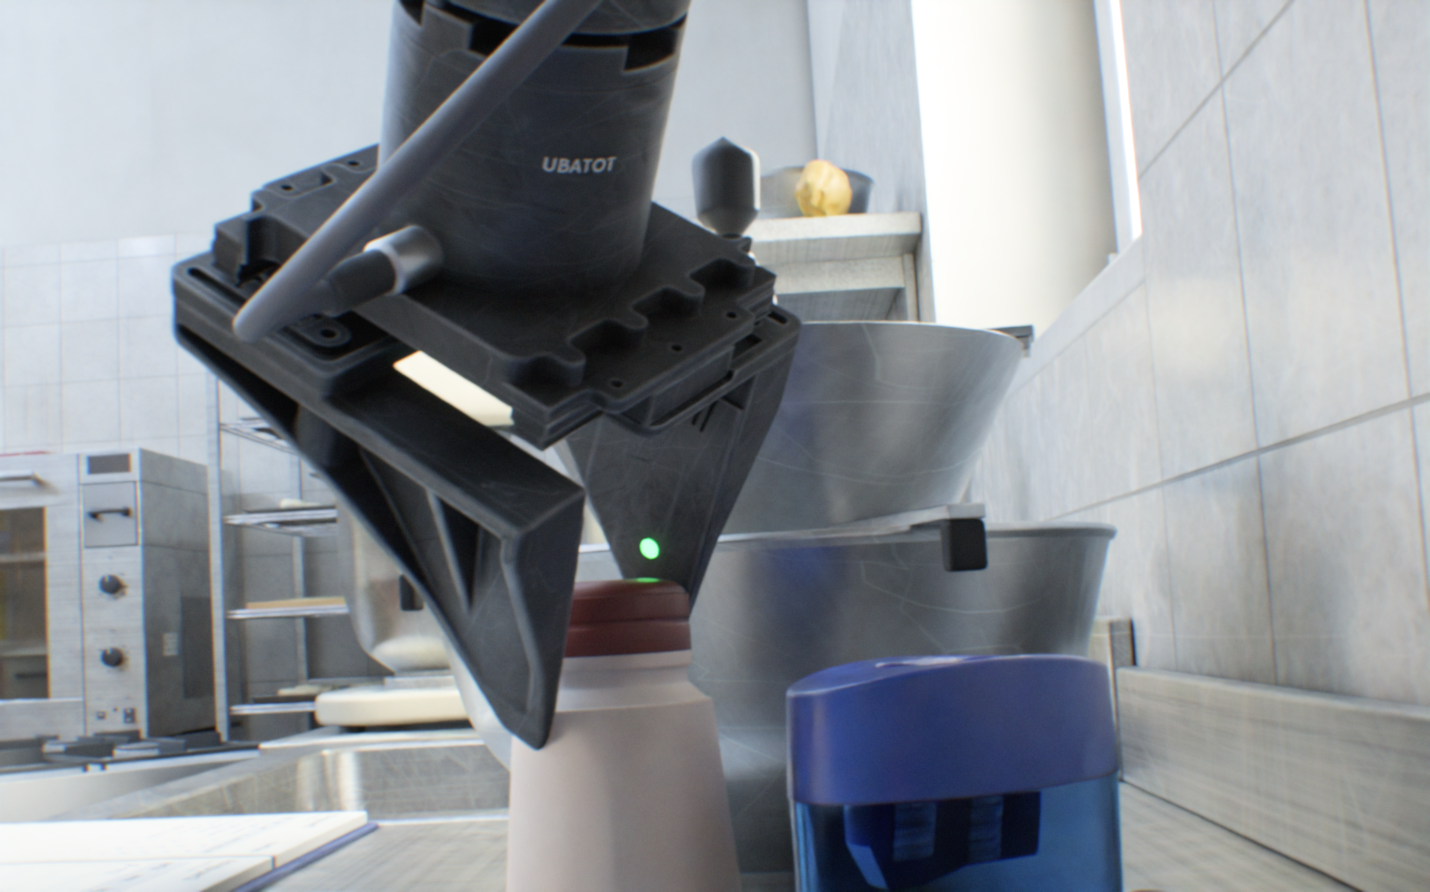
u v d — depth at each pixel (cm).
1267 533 60.6
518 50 22.4
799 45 384.3
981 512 48.8
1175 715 70.2
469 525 32.0
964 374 58.1
